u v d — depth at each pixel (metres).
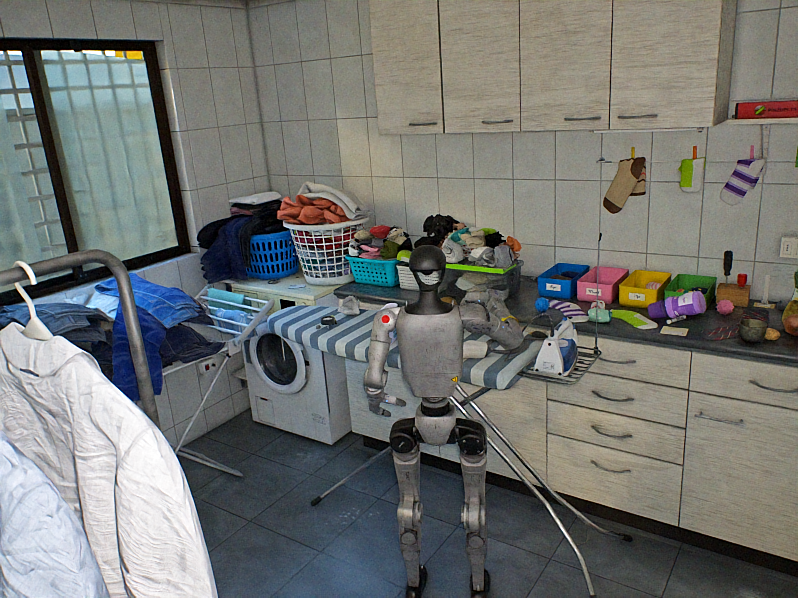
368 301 3.017
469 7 2.551
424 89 2.767
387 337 2.037
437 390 2.062
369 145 3.392
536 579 2.439
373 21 2.808
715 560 2.469
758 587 2.327
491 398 2.801
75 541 0.735
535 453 2.757
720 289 2.532
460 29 2.599
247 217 3.476
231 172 3.628
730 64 2.346
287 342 3.333
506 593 2.383
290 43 3.482
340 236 3.248
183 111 3.323
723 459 2.312
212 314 3.424
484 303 2.290
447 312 1.984
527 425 2.737
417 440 2.152
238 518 2.922
